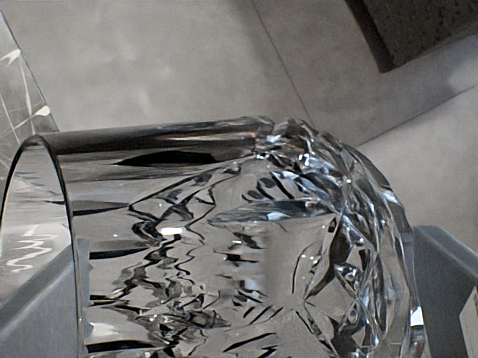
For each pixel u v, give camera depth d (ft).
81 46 4.326
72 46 4.301
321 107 5.004
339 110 5.067
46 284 0.319
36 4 4.264
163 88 4.501
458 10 4.478
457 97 5.604
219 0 4.842
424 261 0.395
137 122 4.369
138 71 4.453
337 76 5.132
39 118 1.104
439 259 0.363
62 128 4.154
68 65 4.262
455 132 5.506
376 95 5.249
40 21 4.250
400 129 5.272
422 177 5.256
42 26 4.248
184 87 4.568
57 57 4.243
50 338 0.313
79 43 4.325
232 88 4.723
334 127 5.013
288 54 4.988
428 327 0.391
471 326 0.310
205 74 4.658
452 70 5.650
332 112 5.036
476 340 0.303
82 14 4.379
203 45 4.703
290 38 5.028
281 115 4.842
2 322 0.267
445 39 4.662
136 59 4.467
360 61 5.258
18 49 1.117
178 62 4.592
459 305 0.330
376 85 5.271
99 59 4.358
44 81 4.174
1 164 1.063
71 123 4.185
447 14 4.562
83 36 4.347
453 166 5.415
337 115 5.049
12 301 0.295
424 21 4.742
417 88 5.442
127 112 4.356
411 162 5.244
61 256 0.374
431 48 4.813
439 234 0.393
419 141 5.325
